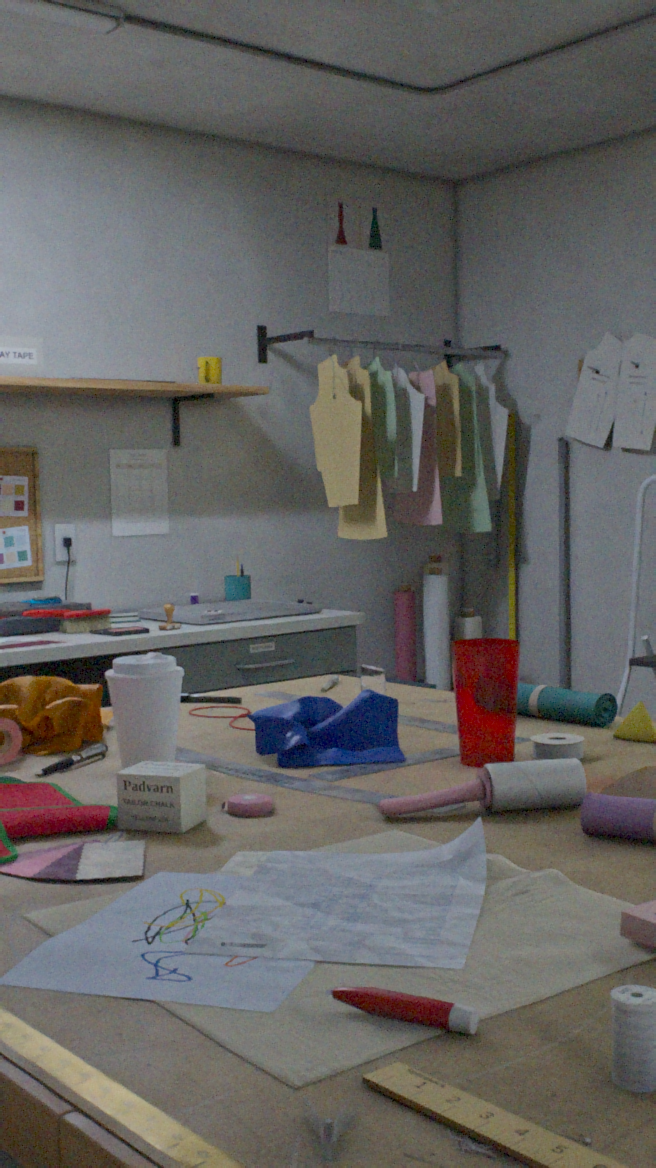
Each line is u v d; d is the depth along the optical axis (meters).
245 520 4.494
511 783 1.373
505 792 1.371
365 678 2.151
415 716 1.975
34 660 3.282
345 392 4.336
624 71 3.761
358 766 1.624
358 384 4.433
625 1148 0.686
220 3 3.158
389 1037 0.828
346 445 4.351
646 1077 0.748
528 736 1.799
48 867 1.213
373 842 1.281
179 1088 0.767
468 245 5.057
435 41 3.467
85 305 4.054
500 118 4.216
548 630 4.880
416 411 4.515
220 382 4.194
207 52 3.510
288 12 3.229
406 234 4.931
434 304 5.043
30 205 3.919
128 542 4.192
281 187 4.534
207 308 4.353
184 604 4.344
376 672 2.111
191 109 4.033
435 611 4.655
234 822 1.374
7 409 3.899
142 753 1.579
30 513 3.949
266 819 1.383
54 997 0.909
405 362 4.956
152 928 1.043
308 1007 0.880
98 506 4.115
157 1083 0.774
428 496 4.640
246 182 4.436
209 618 3.749
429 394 4.598
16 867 1.220
